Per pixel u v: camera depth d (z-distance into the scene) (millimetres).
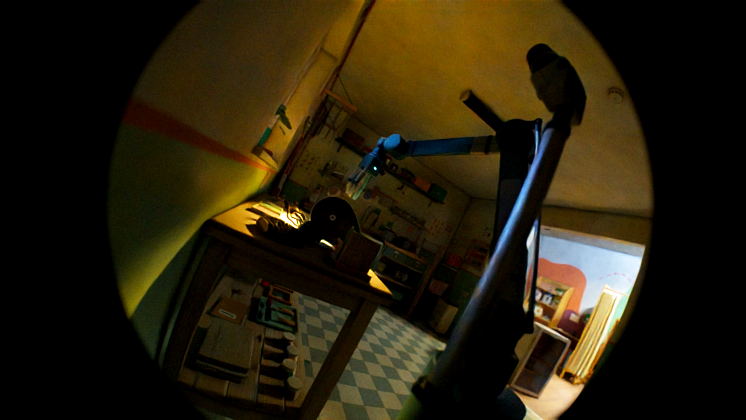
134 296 323
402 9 1452
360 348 2096
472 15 1260
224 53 270
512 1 1053
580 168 2054
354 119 3741
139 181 230
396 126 3304
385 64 2120
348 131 3514
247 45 317
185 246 525
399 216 4191
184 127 276
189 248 567
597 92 1254
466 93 1923
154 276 396
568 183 2405
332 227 1083
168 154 270
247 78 390
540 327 2726
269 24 342
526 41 1237
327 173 3490
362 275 819
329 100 3561
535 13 1044
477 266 3798
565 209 2960
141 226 277
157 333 547
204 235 666
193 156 346
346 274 783
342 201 1116
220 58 268
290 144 1986
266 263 704
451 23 1386
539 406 2361
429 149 1069
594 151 1743
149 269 359
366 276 825
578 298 5108
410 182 3936
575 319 4942
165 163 273
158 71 173
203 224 599
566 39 1075
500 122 2039
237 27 261
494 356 550
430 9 1357
